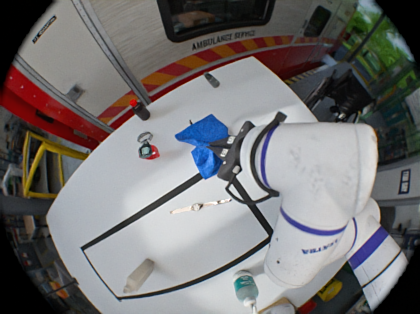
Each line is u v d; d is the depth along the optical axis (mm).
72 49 201
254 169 157
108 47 340
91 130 673
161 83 789
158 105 491
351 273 536
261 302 293
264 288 317
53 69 180
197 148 424
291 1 415
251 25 632
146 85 723
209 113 480
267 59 1140
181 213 397
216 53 794
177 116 478
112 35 304
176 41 549
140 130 466
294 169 112
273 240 142
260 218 392
